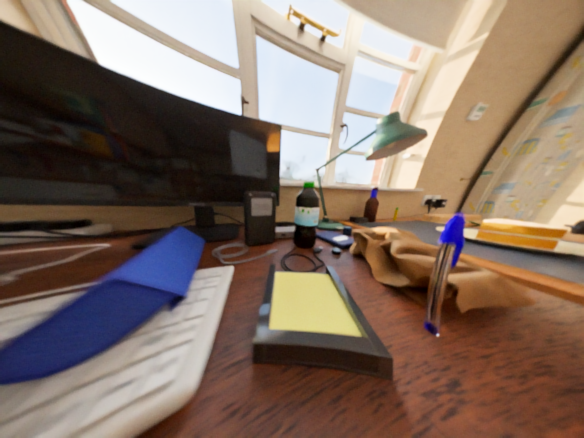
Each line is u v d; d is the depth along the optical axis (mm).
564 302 230
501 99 866
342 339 116
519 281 280
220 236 362
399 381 115
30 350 103
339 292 170
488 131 909
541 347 162
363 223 633
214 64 581
